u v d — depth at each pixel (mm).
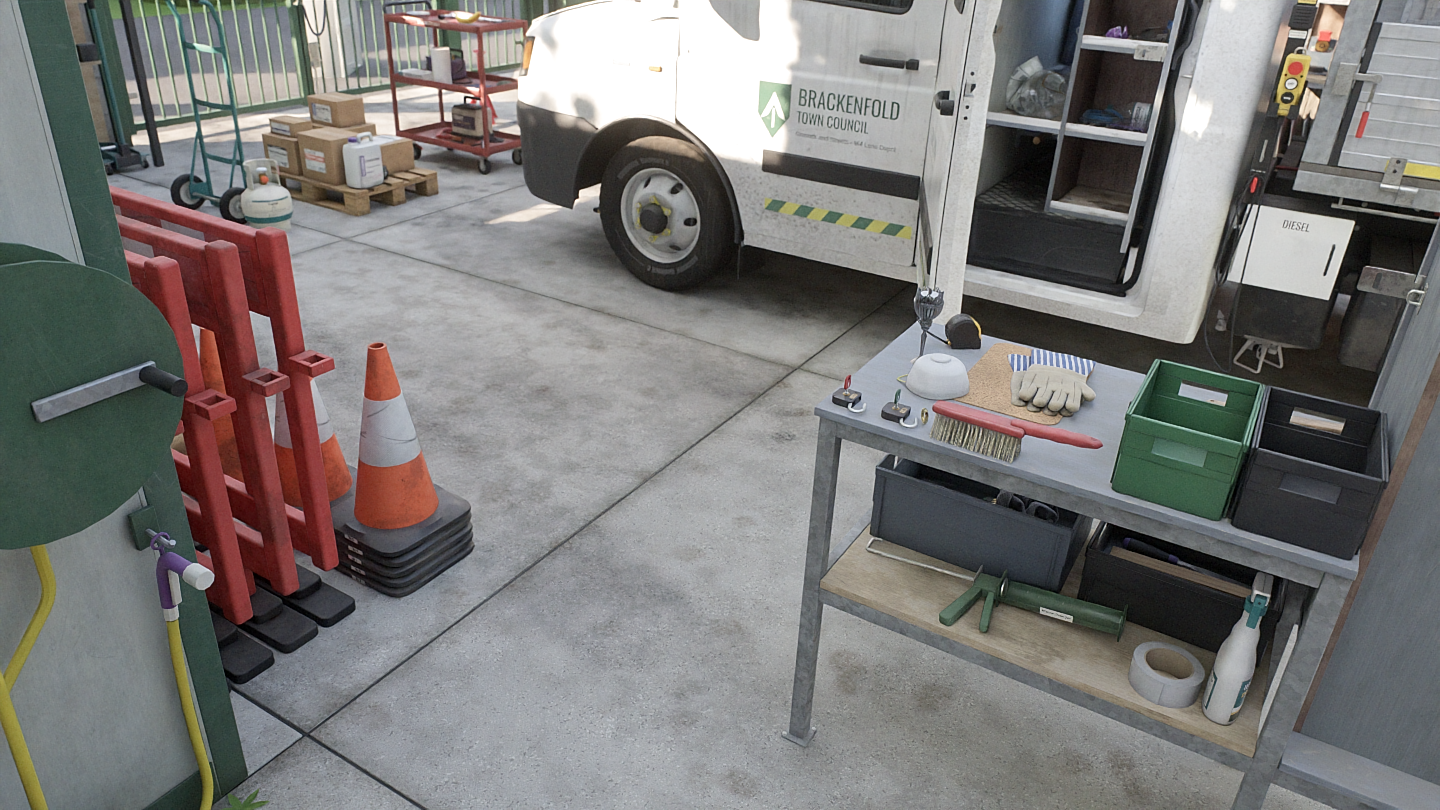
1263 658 1830
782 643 2474
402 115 7819
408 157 5826
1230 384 1685
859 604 1958
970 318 2068
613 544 2819
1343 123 2903
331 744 2131
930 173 3319
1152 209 3367
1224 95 3079
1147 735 2245
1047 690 1800
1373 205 3452
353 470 2937
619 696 2290
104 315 1340
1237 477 1510
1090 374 1998
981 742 2207
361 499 2571
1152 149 3473
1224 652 1652
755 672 2378
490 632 2469
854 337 4214
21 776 1423
